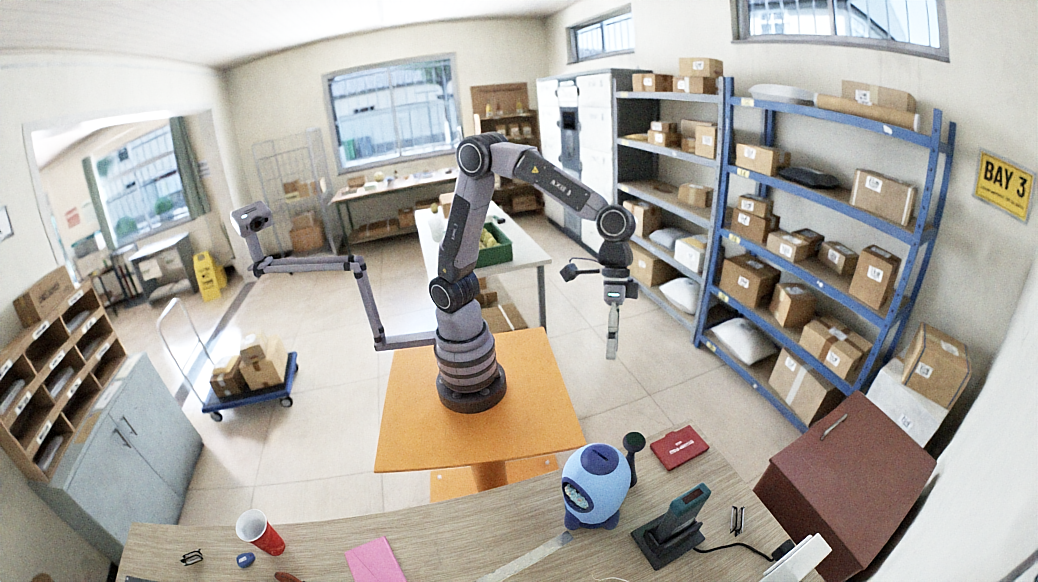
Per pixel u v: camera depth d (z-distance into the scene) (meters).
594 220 0.565
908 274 0.867
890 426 0.713
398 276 3.872
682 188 2.385
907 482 0.530
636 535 0.594
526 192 5.399
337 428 2.047
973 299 0.725
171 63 2.192
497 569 0.578
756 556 0.494
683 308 2.573
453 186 5.094
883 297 1.042
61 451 0.734
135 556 0.456
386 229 4.541
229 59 3.070
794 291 1.655
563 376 2.336
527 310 3.070
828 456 0.723
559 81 3.512
